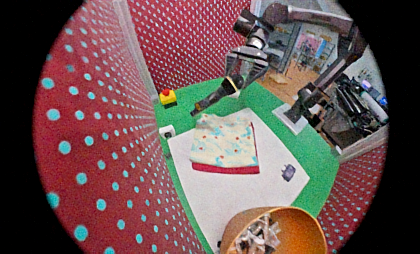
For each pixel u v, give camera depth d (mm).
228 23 375
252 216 112
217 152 298
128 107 169
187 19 299
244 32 217
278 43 2232
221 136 337
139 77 333
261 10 2070
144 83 394
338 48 145
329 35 2360
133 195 86
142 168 139
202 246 157
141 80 356
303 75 3089
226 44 470
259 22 185
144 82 391
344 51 127
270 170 276
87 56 63
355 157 187
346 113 537
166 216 124
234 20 370
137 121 197
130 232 50
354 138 525
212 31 384
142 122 228
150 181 143
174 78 494
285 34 1898
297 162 284
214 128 359
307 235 86
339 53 148
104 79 100
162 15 246
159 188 161
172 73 467
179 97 502
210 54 482
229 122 392
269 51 1562
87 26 53
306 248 74
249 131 336
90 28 60
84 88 60
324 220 132
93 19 62
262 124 392
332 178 226
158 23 264
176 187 251
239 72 682
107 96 103
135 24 224
